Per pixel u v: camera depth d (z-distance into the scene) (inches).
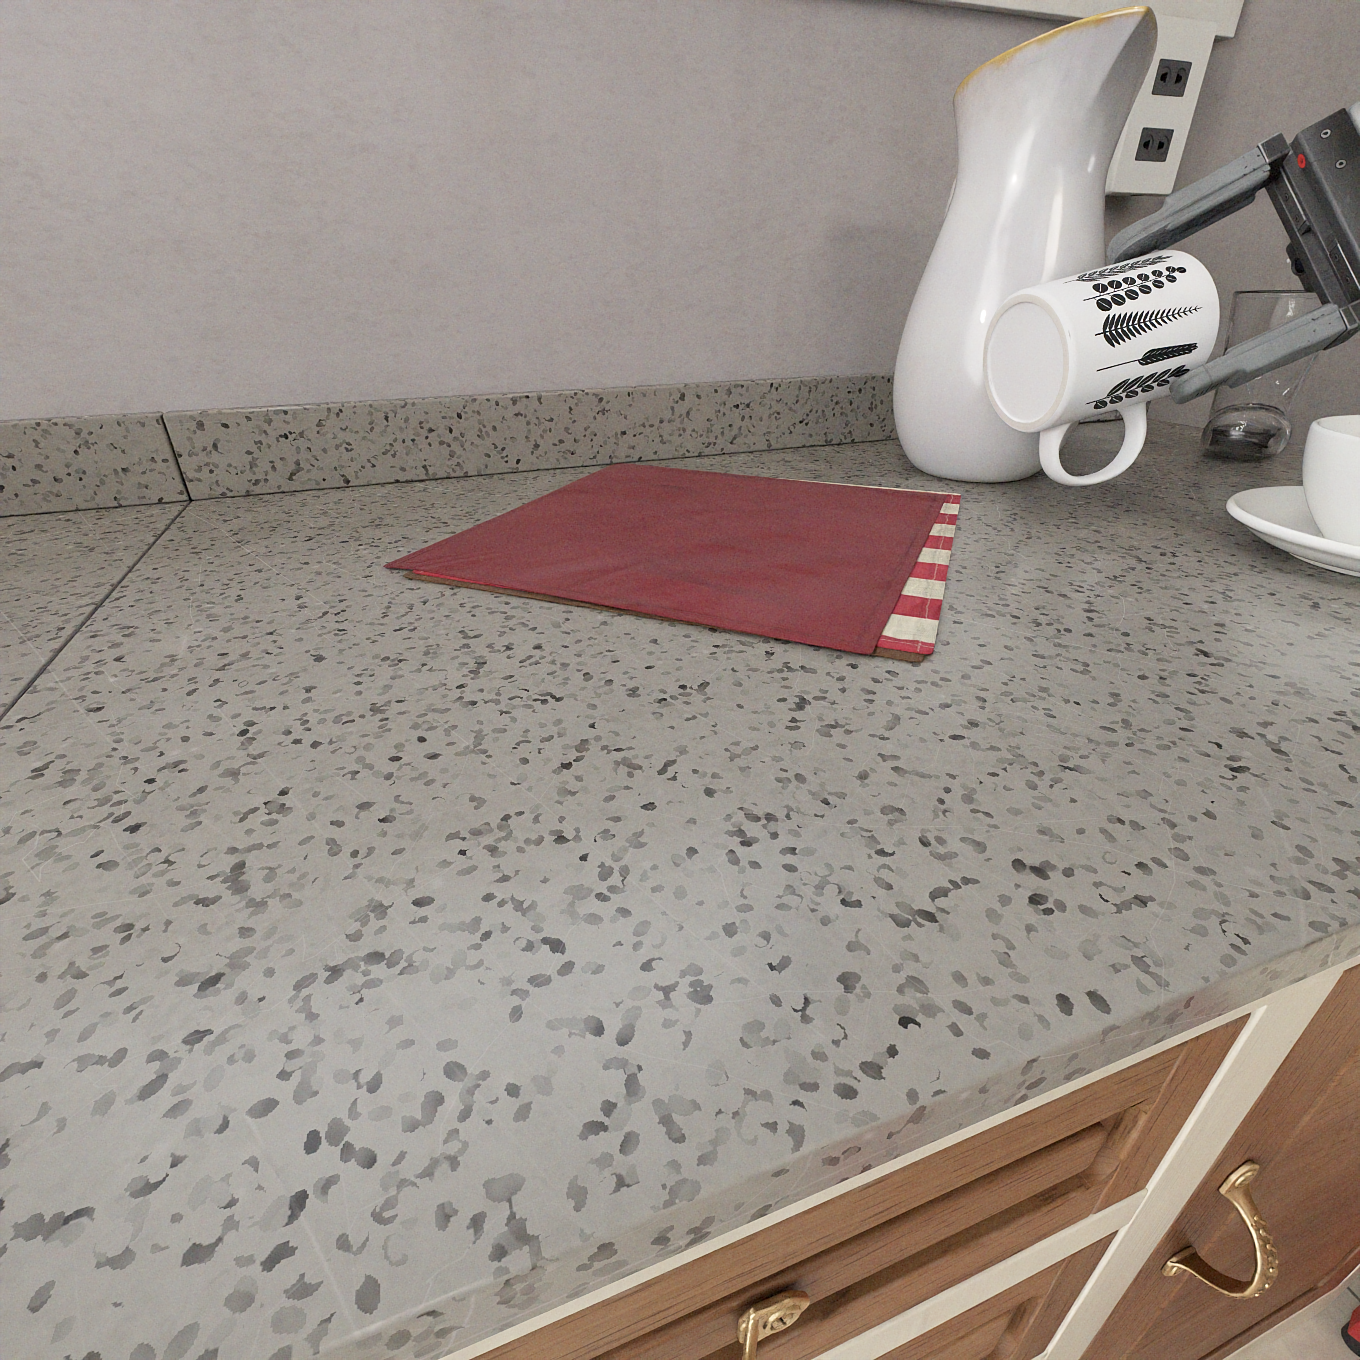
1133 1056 8.31
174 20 16.30
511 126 19.30
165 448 19.35
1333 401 35.54
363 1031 5.82
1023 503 19.28
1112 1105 8.97
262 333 19.52
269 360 19.85
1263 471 22.23
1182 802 8.27
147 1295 4.31
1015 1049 5.64
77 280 17.75
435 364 21.29
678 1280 6.97
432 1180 4.85
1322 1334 29.43
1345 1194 18.73
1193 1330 20.65
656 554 15.53
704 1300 7.41
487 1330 4.58
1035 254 17.79
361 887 7.21
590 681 10.88
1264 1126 12.12
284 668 11.33
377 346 20.58
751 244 22.78
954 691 10.53
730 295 23.28
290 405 20.09
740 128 21.18
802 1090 5.37
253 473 20.33
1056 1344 14.46
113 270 17.90
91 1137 5.11
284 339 19.75
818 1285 8.50
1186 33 22.78
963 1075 5.46
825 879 7.25
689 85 20.25
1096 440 26.64
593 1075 5.48
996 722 9.79
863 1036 5.75
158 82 16.66
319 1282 4.36
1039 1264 11.18
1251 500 16.73
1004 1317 12.36
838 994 6.08
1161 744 9.30
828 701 10.31
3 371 18.06
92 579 14.83
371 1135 5.11
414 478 21.86
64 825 8.07
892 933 6.65
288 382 20.24
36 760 9.18
